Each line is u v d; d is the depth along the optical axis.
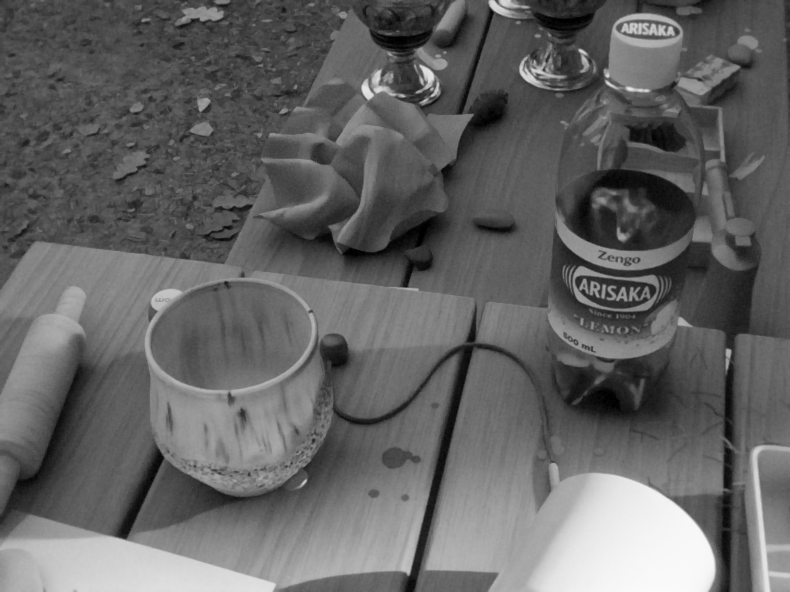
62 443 0.683
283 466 0.614
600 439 0.677
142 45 2.485
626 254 0.609
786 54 1.499
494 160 1.344
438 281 1.195
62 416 0.699
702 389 0.704
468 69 1.488
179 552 0.626
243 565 0.619
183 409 0.592
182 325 0.638
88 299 0.774
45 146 2.218
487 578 0.610
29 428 0.652
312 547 0.627
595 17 1.575
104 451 0.678
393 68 1.422
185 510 0.646
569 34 1.430
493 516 0.639
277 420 0.598
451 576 0.612
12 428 0.648
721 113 1.345
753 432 0.678
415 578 0.642
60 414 0.700
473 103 1.388
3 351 0.740
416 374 0.718
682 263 0.630
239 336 0.665
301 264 1.219
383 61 1.505
